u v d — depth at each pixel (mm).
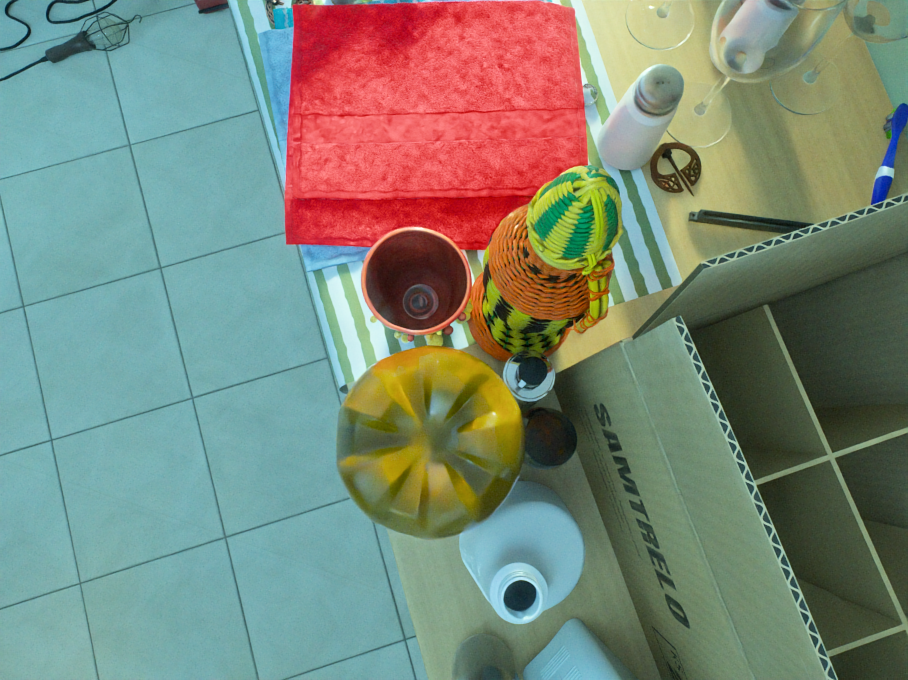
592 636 497
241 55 1575
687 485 300
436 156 579
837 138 608
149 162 1532
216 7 1558
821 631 376
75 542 1395
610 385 381
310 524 1402
